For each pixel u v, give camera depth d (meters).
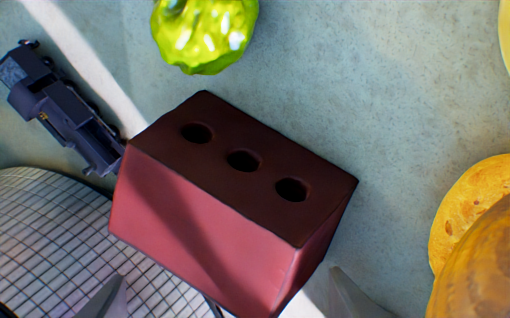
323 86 0.285
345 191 0.286
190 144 0.286
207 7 0.257
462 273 0.115
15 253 0.332
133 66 0.334
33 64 0.348
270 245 0.262
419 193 0.283
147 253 0.303
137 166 0.281
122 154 0.350
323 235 0.289
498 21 0.234
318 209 0.275
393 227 0.297
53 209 0.358
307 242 0.264
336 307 0.184
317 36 0.276
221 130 0.297
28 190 0.370
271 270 0.268
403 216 0.292
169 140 0.285
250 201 0.270
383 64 0.267
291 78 0.291
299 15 0.276
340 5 0.265
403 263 0.303
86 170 0.340
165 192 0.279
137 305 0.340
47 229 0.347
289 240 0.260
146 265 0.352
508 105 0.249
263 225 0.262
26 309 0.314
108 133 0.349
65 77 0.362
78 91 0.361
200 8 0.259
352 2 0.262
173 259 0.295
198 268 0.290
